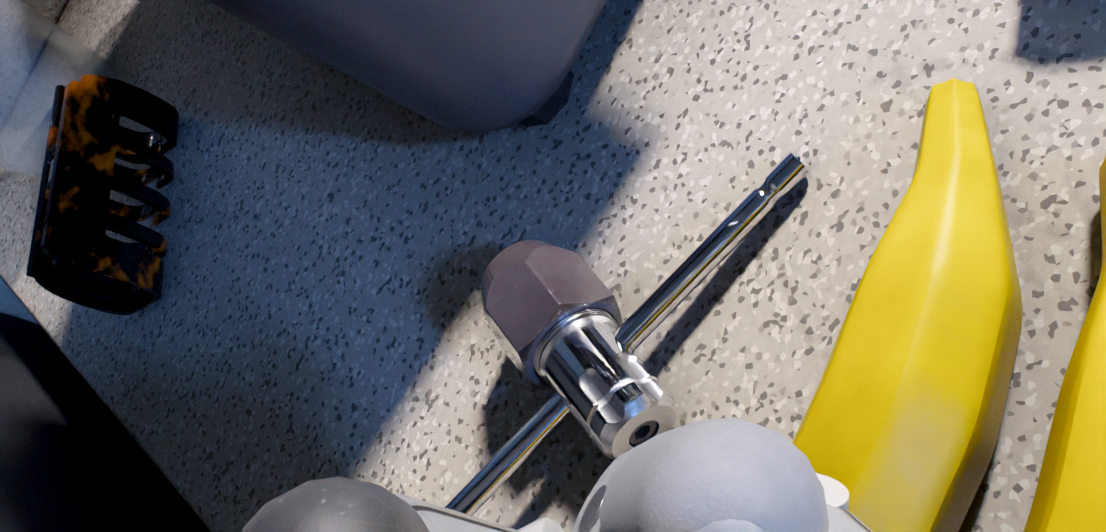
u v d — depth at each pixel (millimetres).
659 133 322
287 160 436
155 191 468
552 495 307
